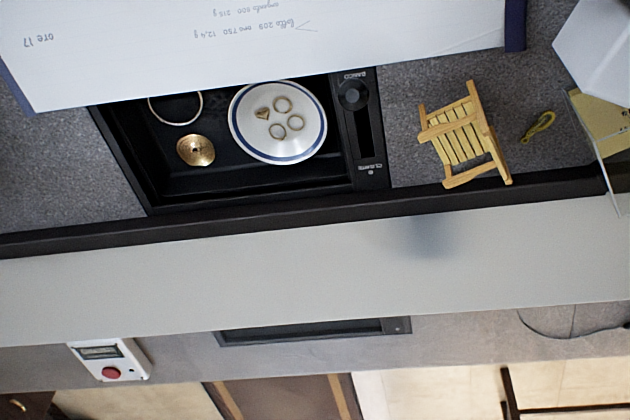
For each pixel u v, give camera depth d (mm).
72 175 601
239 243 604
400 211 578
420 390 2752
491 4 444
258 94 572
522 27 451
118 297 576
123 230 623
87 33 480
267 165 643
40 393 2695
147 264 608
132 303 565
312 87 572
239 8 457
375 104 520
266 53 483
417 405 2854
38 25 477
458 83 500
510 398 2446
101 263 625
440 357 804
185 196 699
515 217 551
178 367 861
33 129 561
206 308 538
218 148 633
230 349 820
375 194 583
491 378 2640
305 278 542
